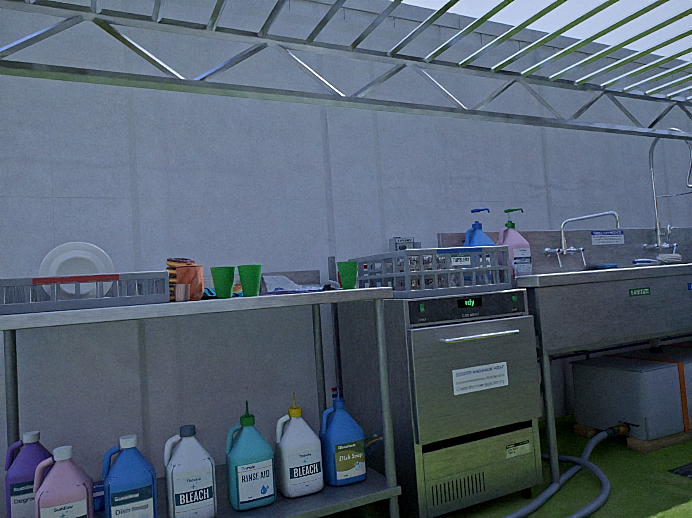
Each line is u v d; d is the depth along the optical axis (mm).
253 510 1713
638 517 1898
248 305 1631
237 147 2440
